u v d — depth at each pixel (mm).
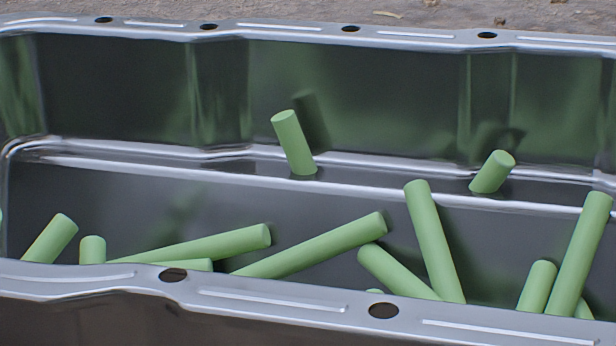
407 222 525
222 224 549
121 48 556
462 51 518
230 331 375
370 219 519
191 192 552
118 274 362
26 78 573
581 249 486
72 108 576
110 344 388
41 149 579
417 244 524
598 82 511
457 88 525
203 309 346
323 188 535
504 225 513
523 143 532
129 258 551
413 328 332
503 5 916
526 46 516
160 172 556
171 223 556
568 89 516
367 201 529
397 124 540
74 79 570
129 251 562
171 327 381
